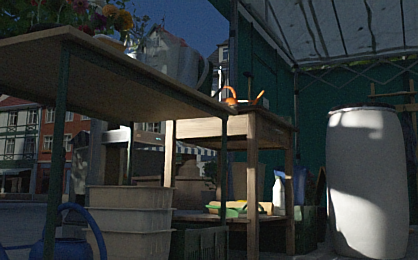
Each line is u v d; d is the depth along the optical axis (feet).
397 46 19.064
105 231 4.421
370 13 17.374
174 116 6.672
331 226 8.986
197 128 7.495
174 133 7.686
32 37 3.526
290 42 19.930
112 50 3.837
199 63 6.383
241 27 14.760
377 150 8.527
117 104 5.890
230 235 9.557
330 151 9.141
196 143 8.550
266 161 16.163
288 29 19.090
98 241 3.683
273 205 8.481
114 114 6.599
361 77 19.678
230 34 13.459
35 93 5.347
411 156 17.310
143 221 4.318
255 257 6.601
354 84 19.824
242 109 7.024
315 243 9.813
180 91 5.118
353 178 8.576
